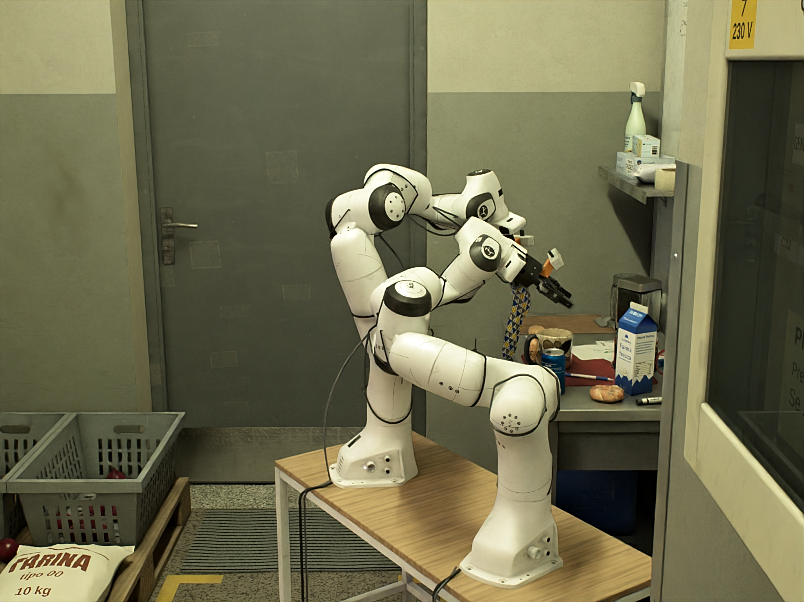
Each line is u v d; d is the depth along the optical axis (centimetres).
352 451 242.2
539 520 200.1
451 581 196.4
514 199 338.1
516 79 328.7
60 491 293.8
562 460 257.2
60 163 336.0
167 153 355.2
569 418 248.5
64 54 327.6
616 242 341.3
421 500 232.7
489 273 242.3
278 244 362.8
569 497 305.0
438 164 335.4
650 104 330.4
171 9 343.6
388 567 320.5
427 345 201.9
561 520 222.2
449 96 330.1
